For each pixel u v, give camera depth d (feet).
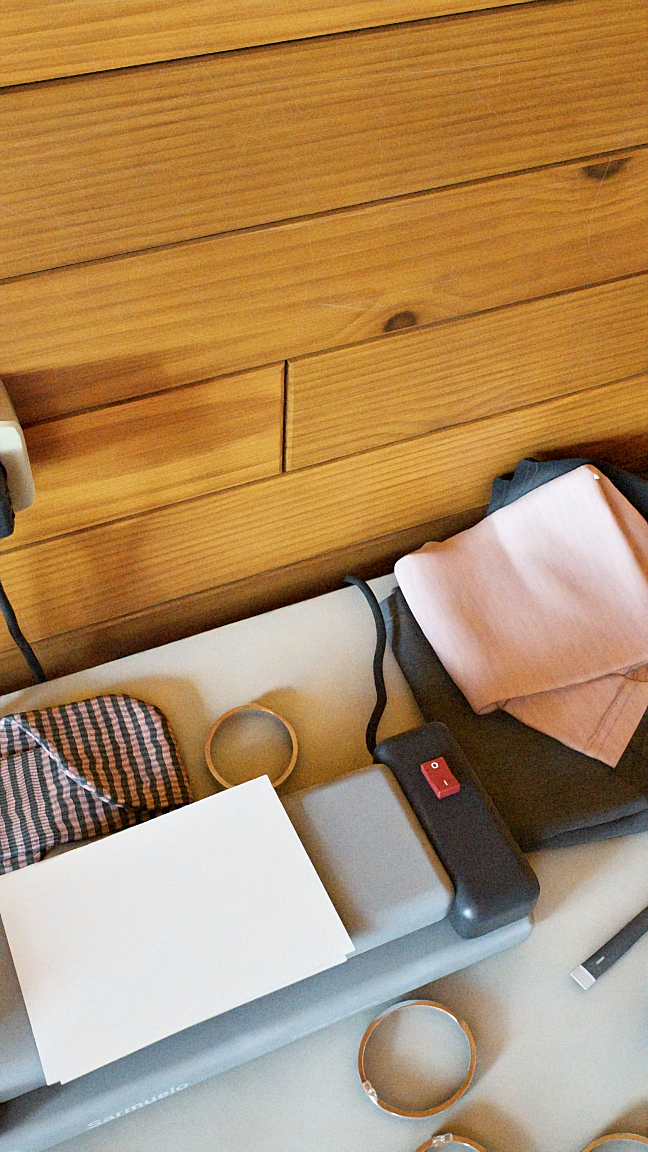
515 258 2.267
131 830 2.037
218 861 2.006
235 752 2.425
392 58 1.832
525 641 2.550
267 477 2.455
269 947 1.911
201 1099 1.981
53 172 1.738
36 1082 1.814
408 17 1.792
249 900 1.962
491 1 1.830
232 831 2.044
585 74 2.011
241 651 2.595
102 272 1.902
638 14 1.964
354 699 2.524
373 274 2.147
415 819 2.094
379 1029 2.069
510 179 2.118
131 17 1.616
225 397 2.221
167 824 2.047
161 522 2.405
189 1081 1.933
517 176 2.121
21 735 2.411
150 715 2.432
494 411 2.589
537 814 2.294
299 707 2.505
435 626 2.556
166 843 2.023
